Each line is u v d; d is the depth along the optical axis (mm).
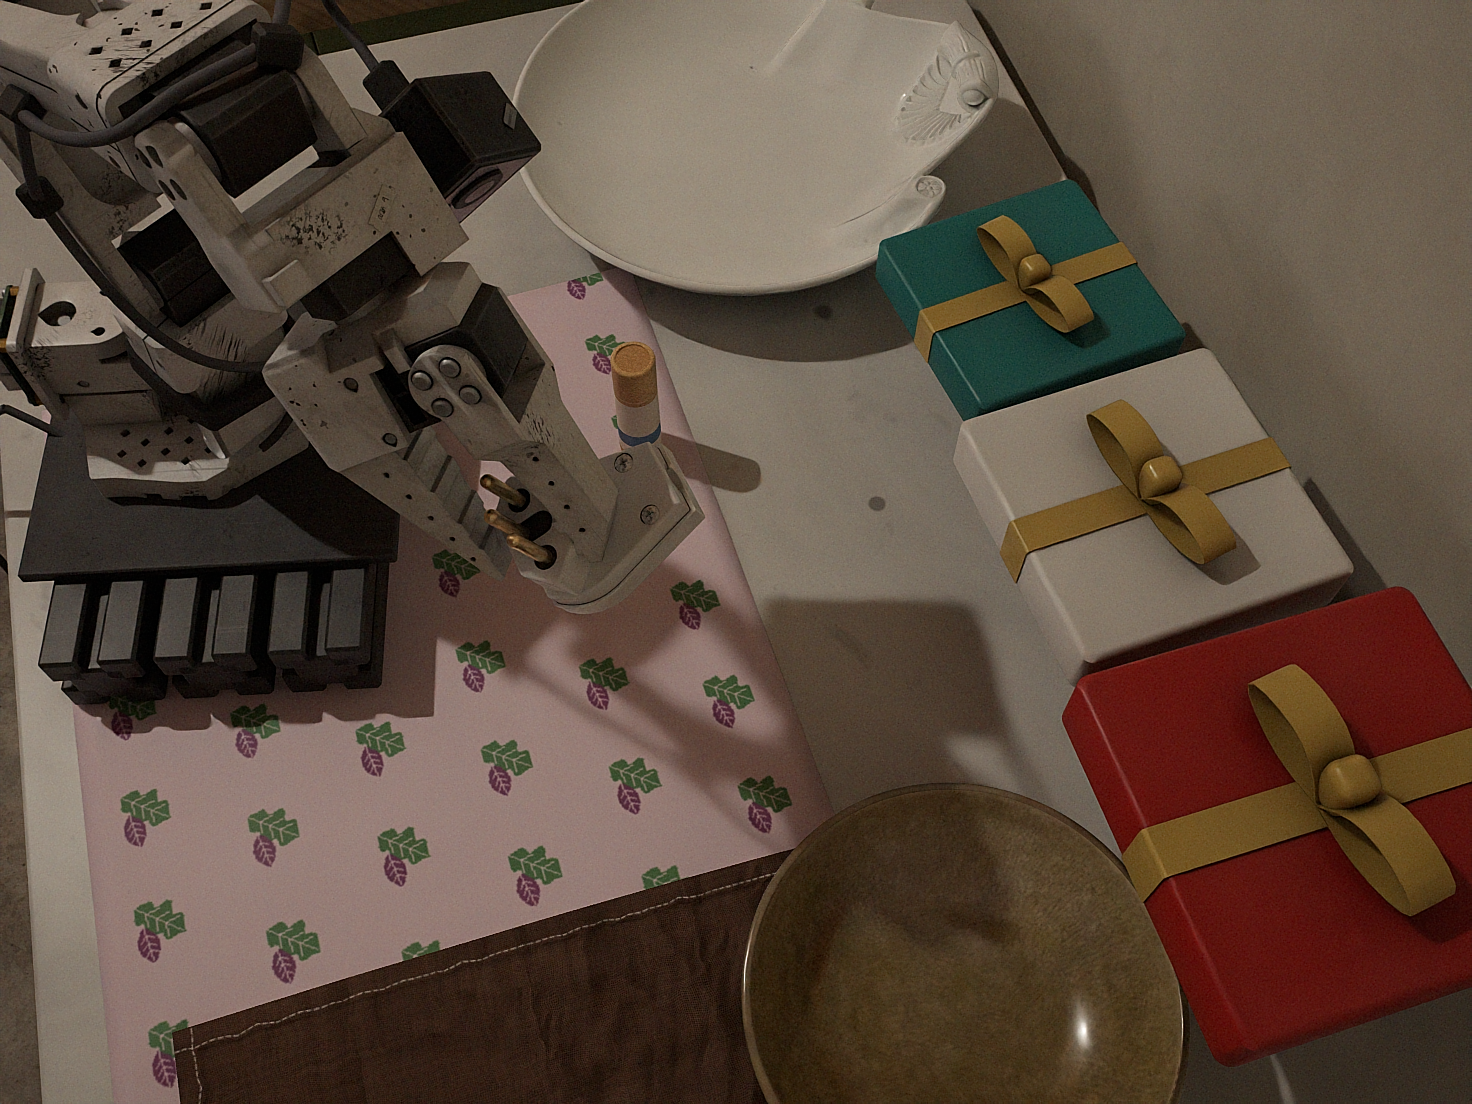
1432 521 602
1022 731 632
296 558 620
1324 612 548
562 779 620
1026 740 630
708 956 581
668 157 789
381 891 595
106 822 610
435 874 599
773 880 536
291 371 420
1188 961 496
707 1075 559
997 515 597
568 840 606
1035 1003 550
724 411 716
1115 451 600
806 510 688
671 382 724
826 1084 525
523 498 468
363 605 616
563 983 576
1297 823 506
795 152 791
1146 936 536
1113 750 520
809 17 808
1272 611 577
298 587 620
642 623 657
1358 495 649
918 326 659
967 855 567
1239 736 524
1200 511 566
